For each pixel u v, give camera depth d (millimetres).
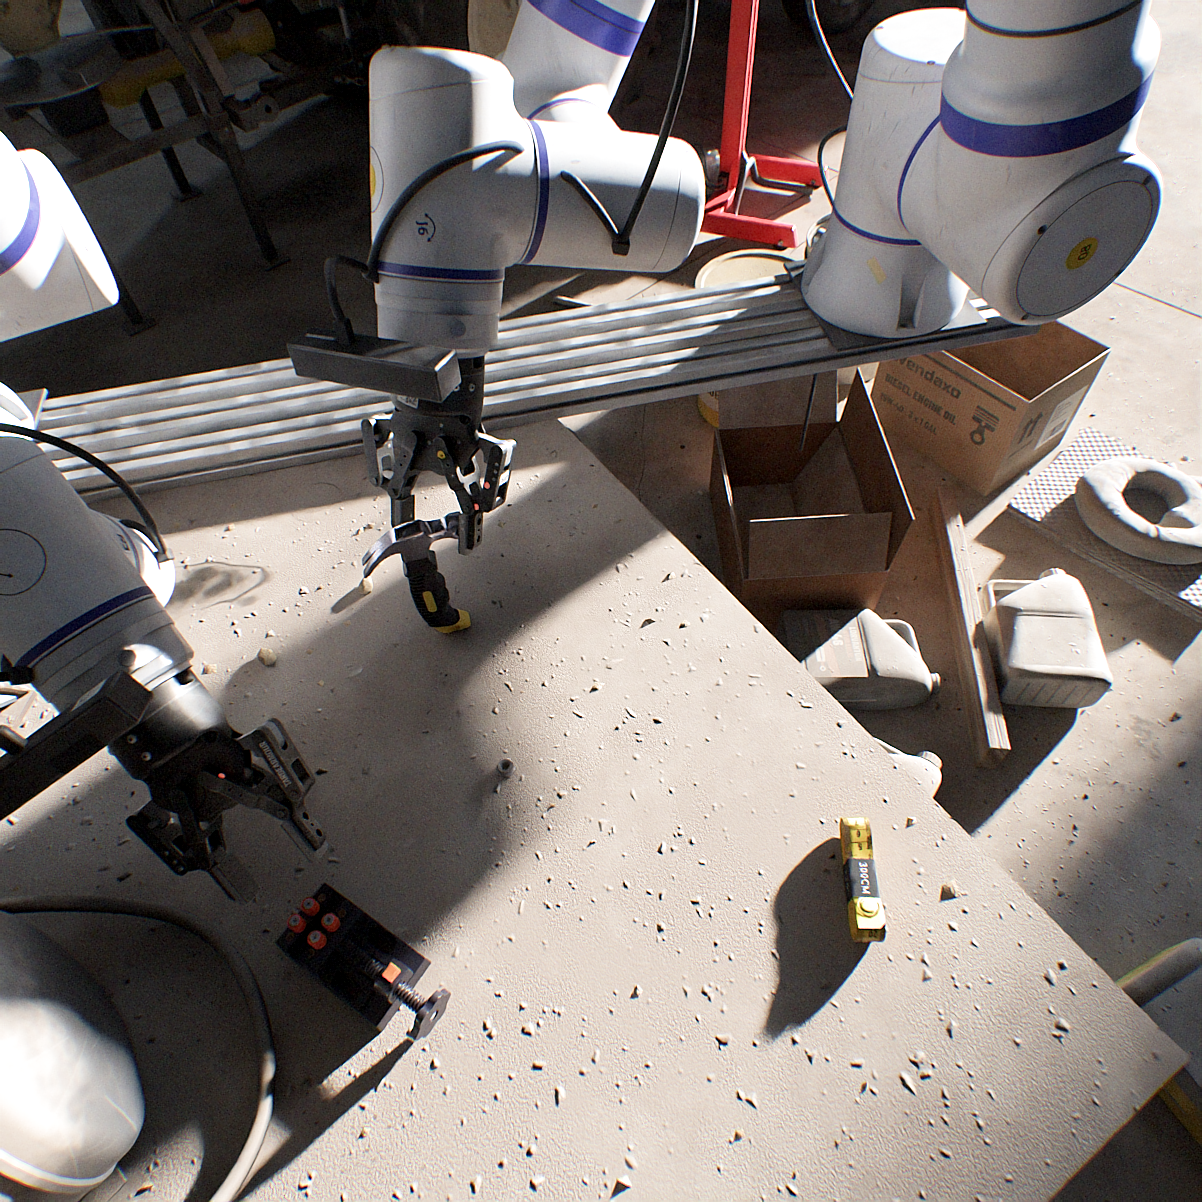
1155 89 3260
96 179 3386
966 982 606
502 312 2643
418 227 573
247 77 3918
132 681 500
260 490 965
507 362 1013
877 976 612
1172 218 2719
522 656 804
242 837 710
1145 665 1737
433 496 941
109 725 484
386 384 571
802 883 657
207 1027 621
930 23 835
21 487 538
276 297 2781
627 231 611
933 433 2080
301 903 673
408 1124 575
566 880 671
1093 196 687
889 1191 535
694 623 814
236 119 2565
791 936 633
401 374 559
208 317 2736
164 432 983
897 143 820
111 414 1019
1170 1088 1229
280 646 829
